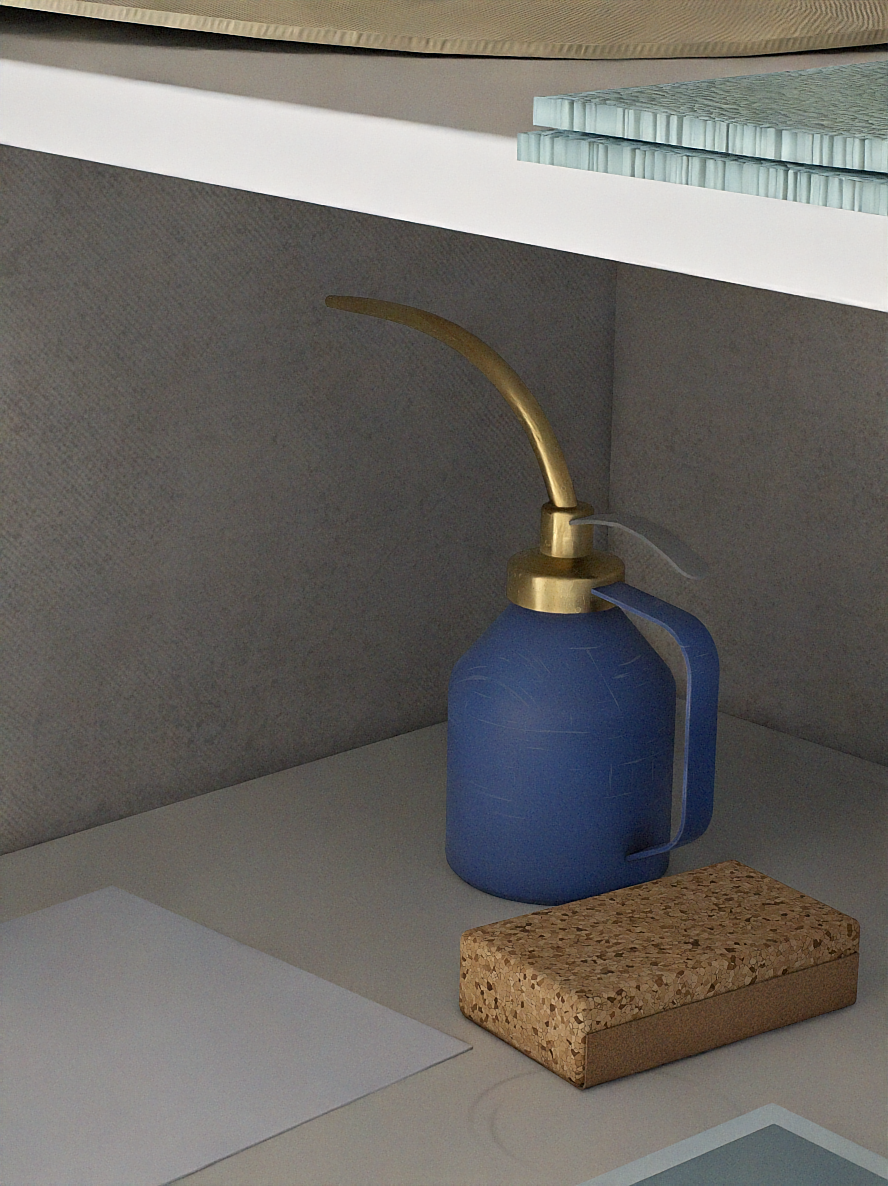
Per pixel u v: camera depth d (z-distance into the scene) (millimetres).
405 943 917
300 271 1024
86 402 969
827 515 1085
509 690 933
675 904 876
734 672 1136
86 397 969
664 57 606
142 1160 772
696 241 456
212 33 642
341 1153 780
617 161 438
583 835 938
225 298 1002
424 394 1081
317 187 521
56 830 1002
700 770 922
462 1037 851
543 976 824
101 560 989
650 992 822
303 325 1031
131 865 977
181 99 545
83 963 895
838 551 1085
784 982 852
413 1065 830
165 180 972
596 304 1137
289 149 524
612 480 1166
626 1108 809
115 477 985
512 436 1120
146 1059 831
